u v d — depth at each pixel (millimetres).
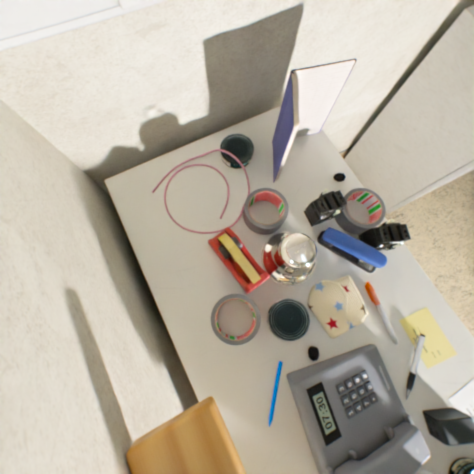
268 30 514
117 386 325
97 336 336
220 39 482
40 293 272
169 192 615
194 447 276
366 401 461
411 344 530
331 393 451
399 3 625
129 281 562
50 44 371
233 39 495
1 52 356
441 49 802
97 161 612
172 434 279
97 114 501
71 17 321
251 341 527
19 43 321
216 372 510
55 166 473
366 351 500
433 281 1312
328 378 458
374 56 763
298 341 528
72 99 452
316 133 669
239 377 508
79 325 310
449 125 871
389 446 419
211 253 576
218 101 624
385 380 490
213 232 585
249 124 673
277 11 488
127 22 389
